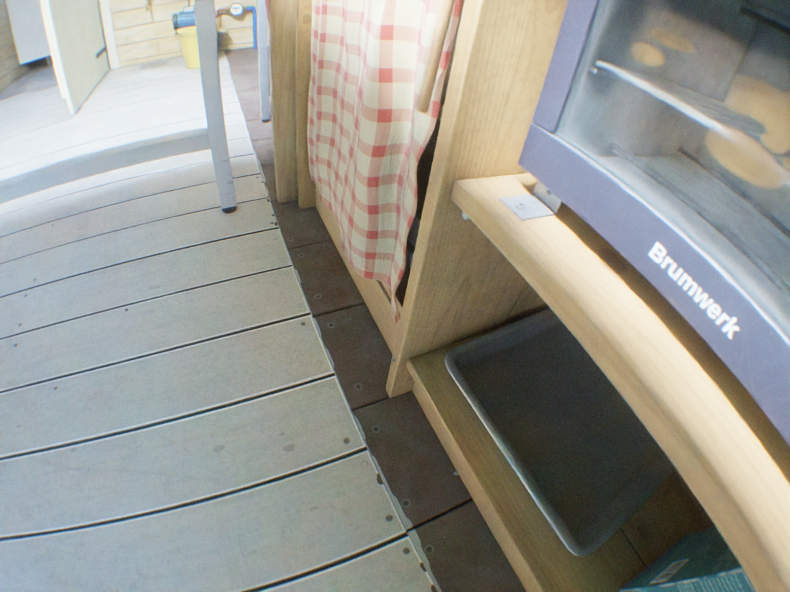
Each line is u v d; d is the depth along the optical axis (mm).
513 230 262
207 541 381
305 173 825
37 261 654
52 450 402
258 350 601
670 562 281
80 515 354
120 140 1095
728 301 159
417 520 444
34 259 657
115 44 1741
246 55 2044
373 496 462
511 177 322
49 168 558
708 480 140
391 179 461
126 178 923
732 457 146
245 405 529
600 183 224
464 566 403
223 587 344
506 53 233
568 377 501
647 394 175
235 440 487
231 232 802
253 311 656
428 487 479
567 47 211
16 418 414
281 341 621
